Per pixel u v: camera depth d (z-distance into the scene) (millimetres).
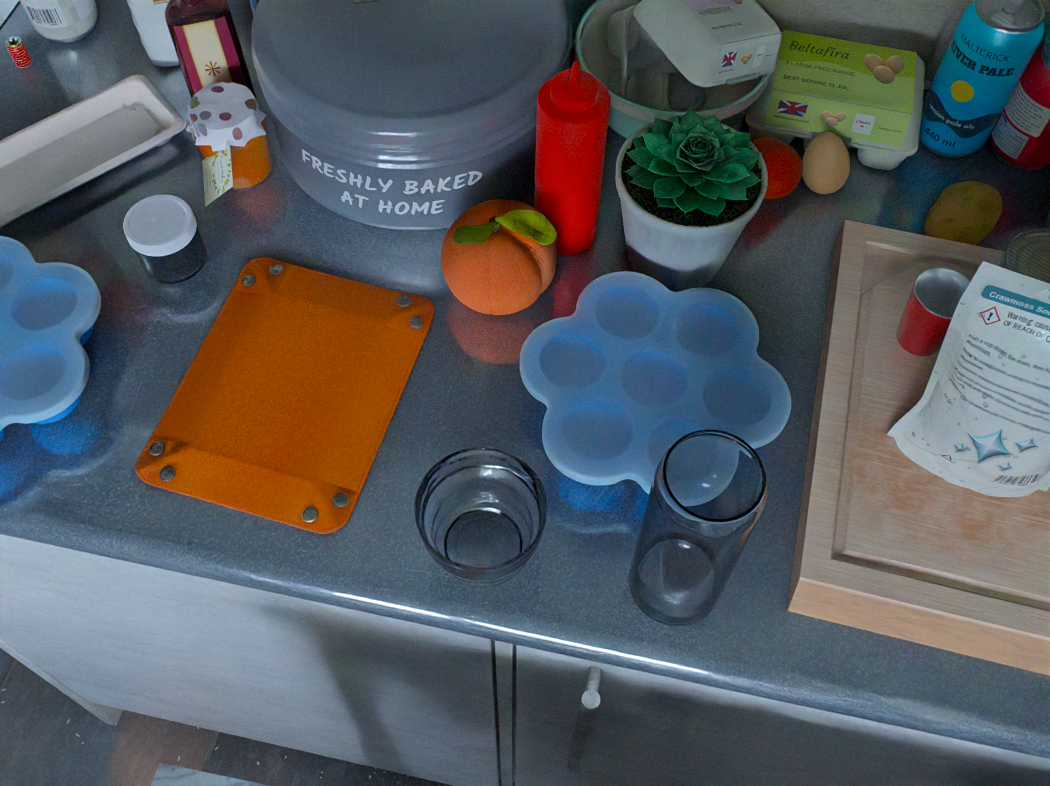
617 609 731
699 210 801
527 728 1030
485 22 845
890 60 928
